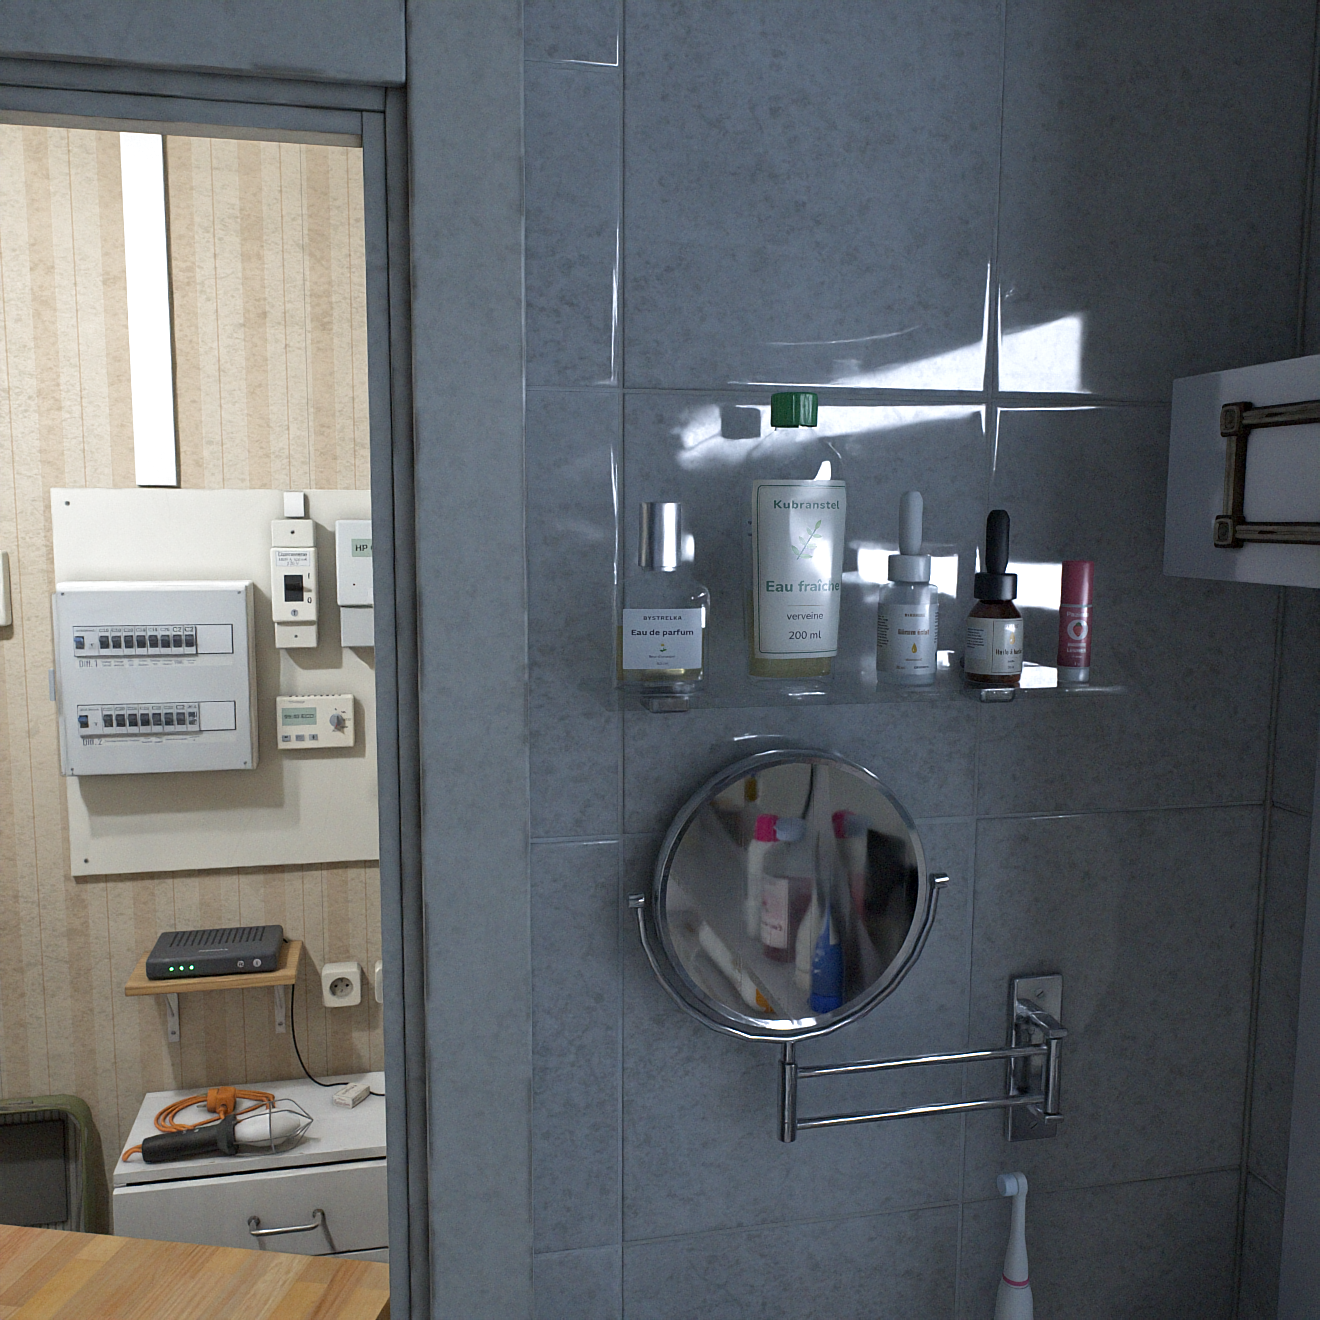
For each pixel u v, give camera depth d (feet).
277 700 6.684
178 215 6.414
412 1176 2.299
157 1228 6.049
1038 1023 2.488
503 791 2.212
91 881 6.716
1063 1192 2.621
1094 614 2.473
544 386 2.187
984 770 2.462
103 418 6.452
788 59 2.208
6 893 6.629
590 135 2.147
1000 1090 2.557
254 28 1.975
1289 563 1.947
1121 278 2.398
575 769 2.278
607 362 2.201
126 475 6.509
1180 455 2.209
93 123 2.018
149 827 6.698
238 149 6.439
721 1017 2.402
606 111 2.148
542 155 2.133
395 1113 2.288
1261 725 2.589
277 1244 6.189
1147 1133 2.650
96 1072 6.844
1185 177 2.402
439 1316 2.306
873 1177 2.518
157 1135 6.152
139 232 6.336
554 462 2.201
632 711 2.288
